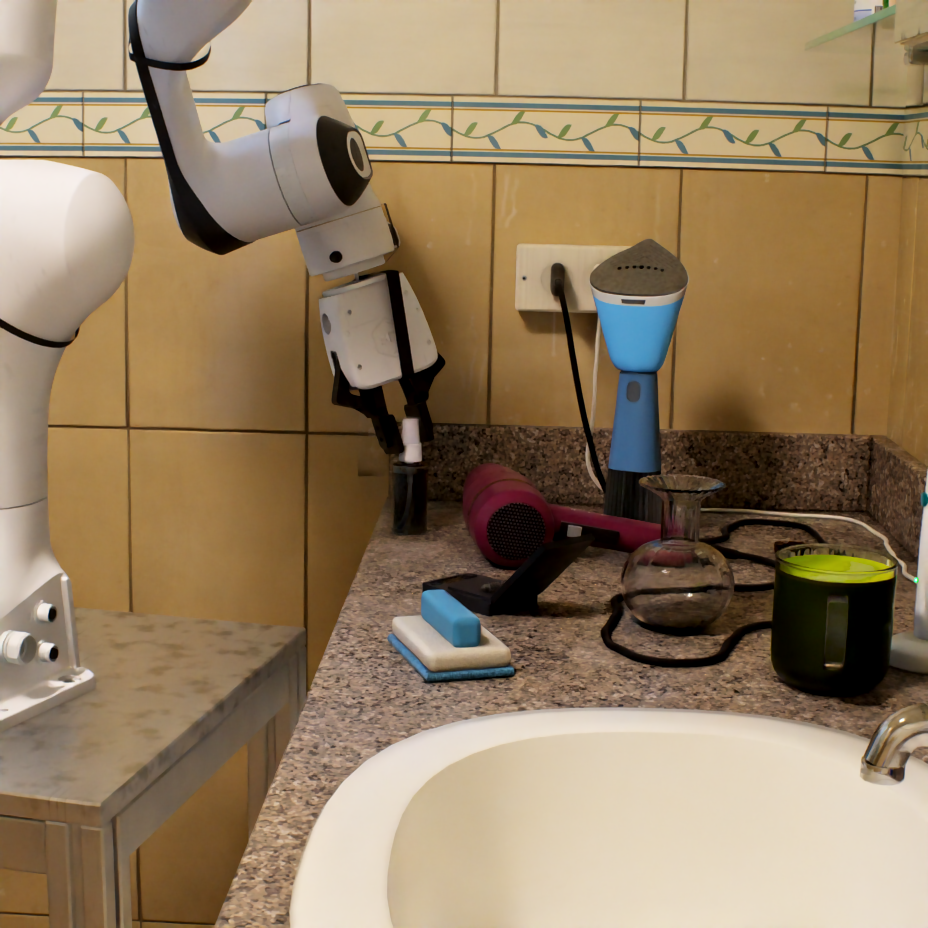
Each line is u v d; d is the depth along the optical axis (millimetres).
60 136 1777
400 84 1754
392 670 1203
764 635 1312
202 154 1482
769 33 1728
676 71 1740
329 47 1749
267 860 866
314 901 795
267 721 1299
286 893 827
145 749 1083
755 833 1045
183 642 1329
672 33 1733
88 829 992
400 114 1759
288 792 963
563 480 1807
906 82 1732
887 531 1705
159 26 1366
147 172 1782
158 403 1829
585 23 1734
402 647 1238
